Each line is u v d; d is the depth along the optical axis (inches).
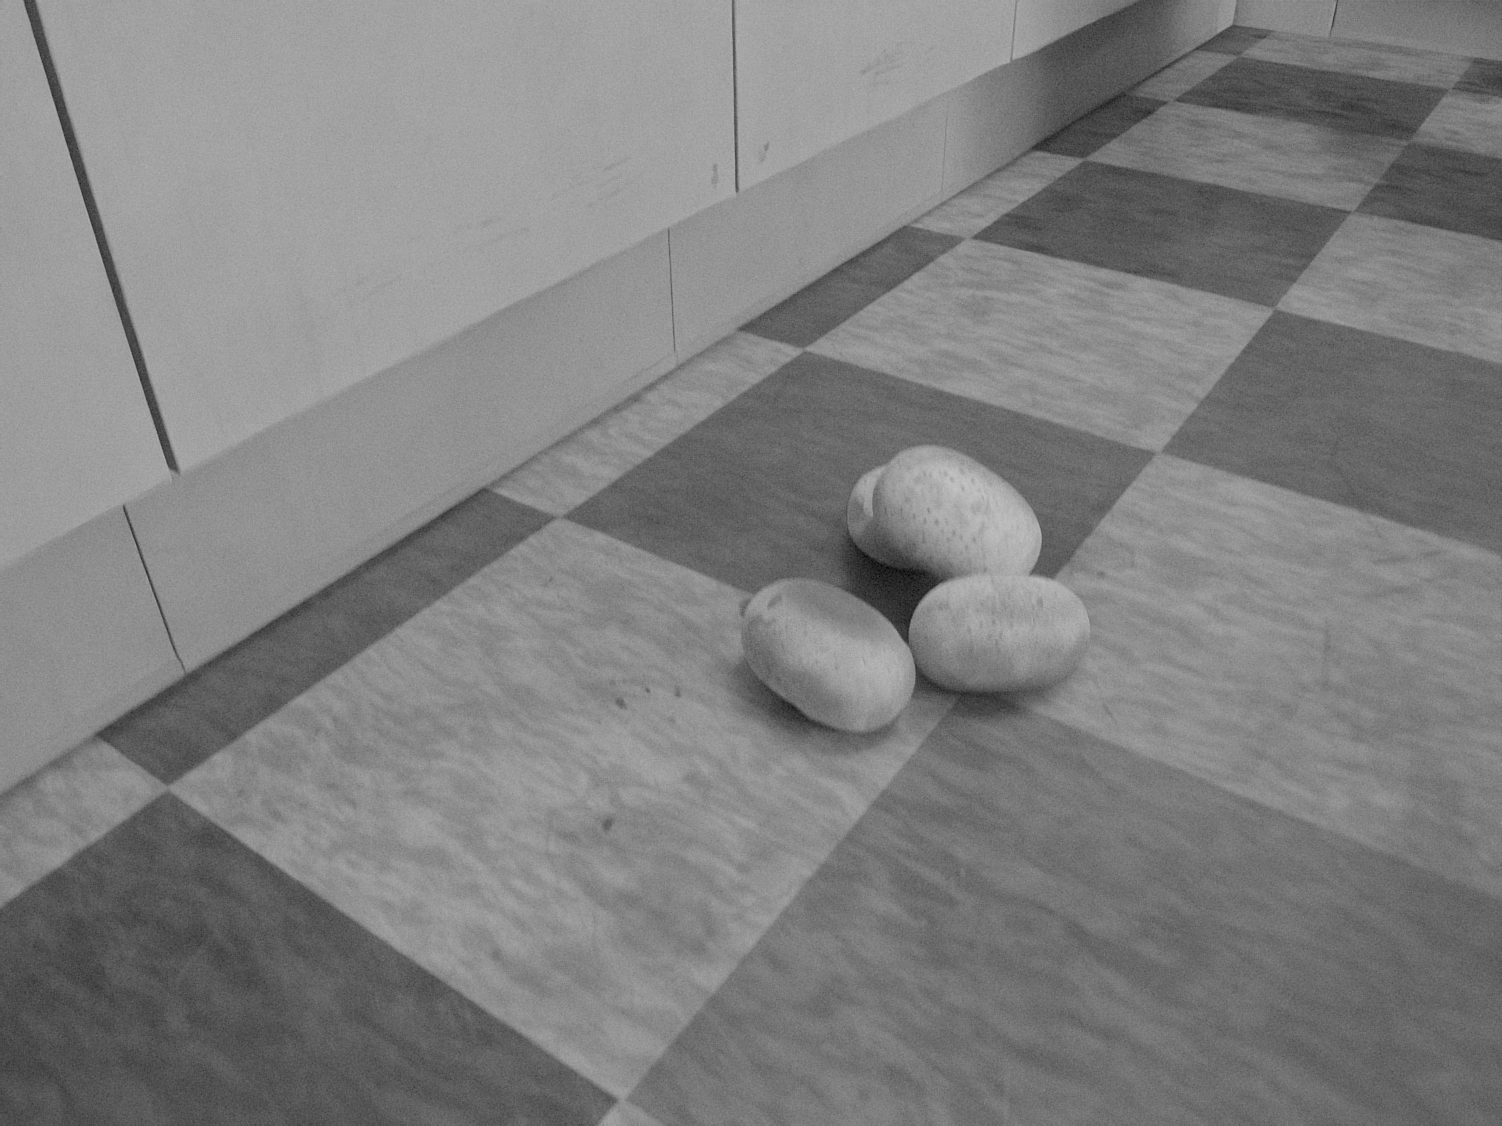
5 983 20.84
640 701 26.63
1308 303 43.00
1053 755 25.11
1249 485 33.34
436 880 22.70
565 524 32.23
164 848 23.35
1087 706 26.30
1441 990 20.37
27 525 20.69
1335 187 52.92
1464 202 51.42
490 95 26.14
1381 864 22.62
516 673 27.43
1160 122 60.78
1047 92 57.18
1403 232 48.57
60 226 19.51
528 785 24.65
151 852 23.27
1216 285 44.29
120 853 23.25
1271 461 34.33
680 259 37.95
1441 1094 18.83
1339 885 22.25
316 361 24.67
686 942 21.53
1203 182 53.41
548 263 29.37
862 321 42.07
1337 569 30.16
